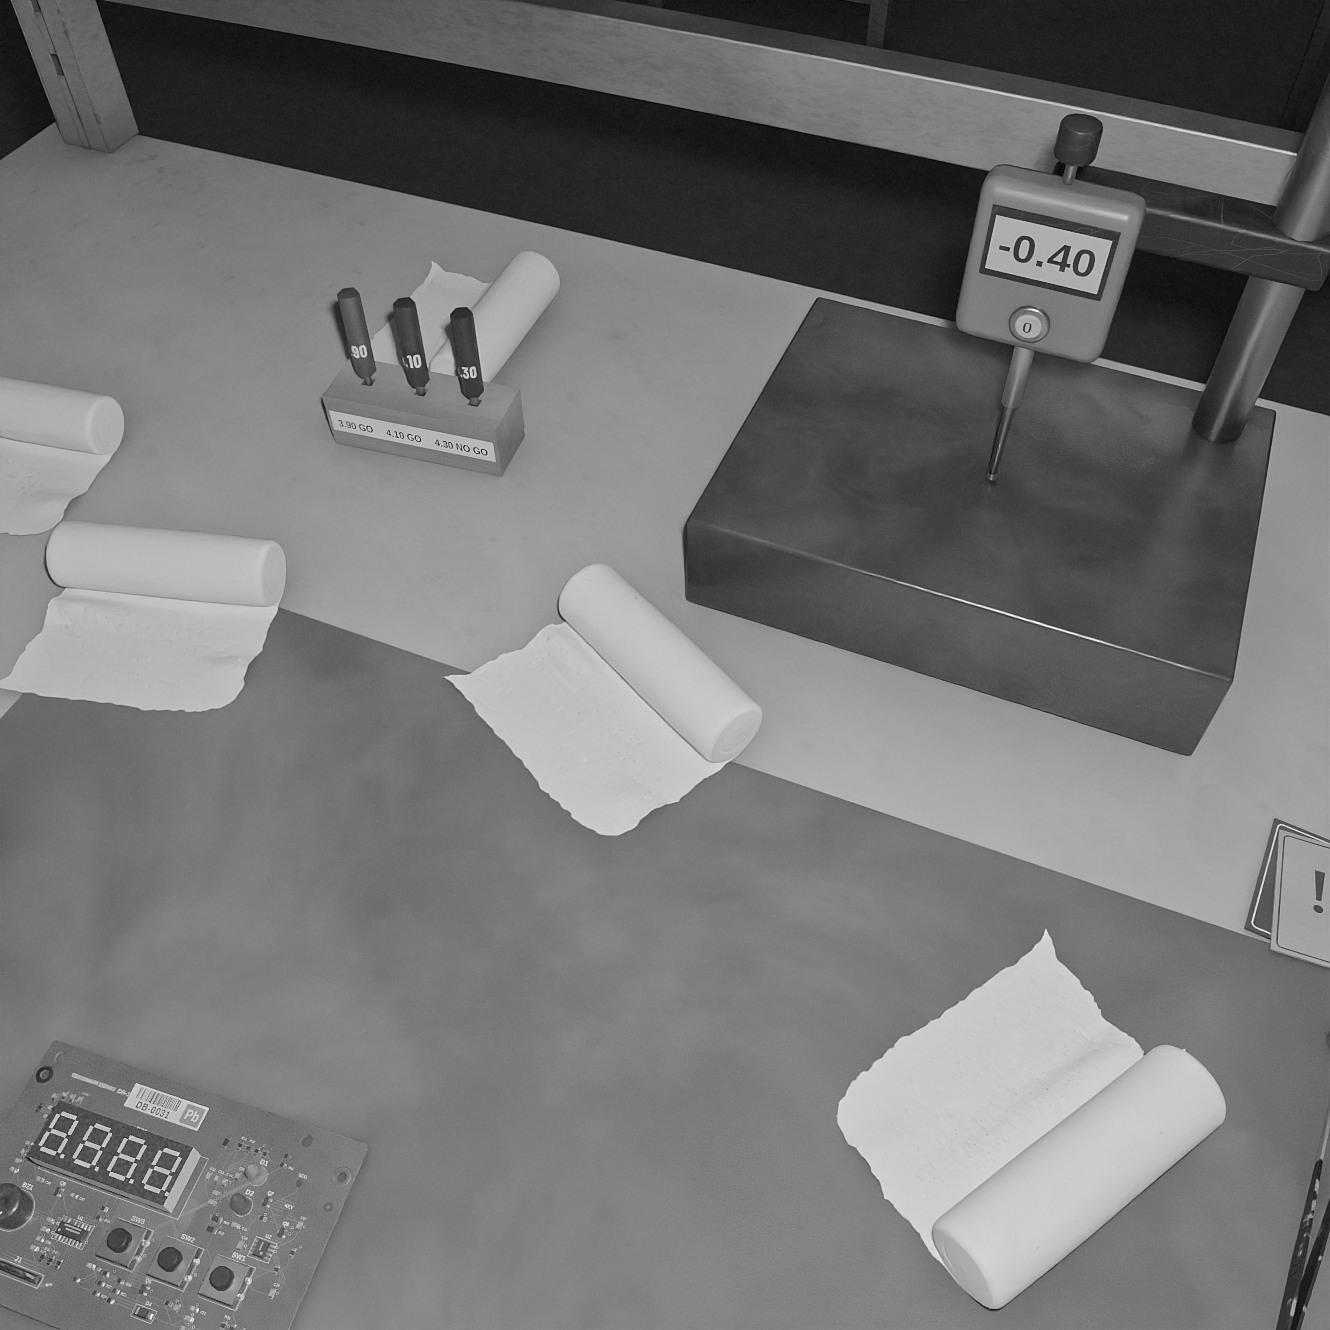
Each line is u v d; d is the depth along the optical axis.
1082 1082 0.412
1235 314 0.502
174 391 0.649
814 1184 0.396
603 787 0.491
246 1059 0.422
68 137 0.807
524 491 0.599
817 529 0.507
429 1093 0.415
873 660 0.534
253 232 0.742
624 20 0.609
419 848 0.474
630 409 0.637
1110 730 0.503
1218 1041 0.425
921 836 0.477
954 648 0.504
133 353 0.669
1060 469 0.529
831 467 0.530
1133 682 0.478
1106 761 0.500
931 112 0.583
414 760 0.499
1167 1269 0.379
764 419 0.550
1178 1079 0.386
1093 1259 0.381
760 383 0.650
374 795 0.489
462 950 0.448
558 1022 0.431
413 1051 0.424
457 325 0.555
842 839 0.476
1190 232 0.475
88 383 0.654
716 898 0.461
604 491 0.599
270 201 0.764
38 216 0.757
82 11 0.745
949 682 0.526
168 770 0.496
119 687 0.523
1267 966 0.442
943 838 0.476
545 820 0.482
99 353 0.670
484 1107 0.412
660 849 0.474
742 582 0.525
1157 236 0.482
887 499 0.518
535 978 0.441
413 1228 0.388
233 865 0.469
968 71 0.575
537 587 0.560
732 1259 0.382
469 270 0.715
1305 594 0.557
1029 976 0.440
